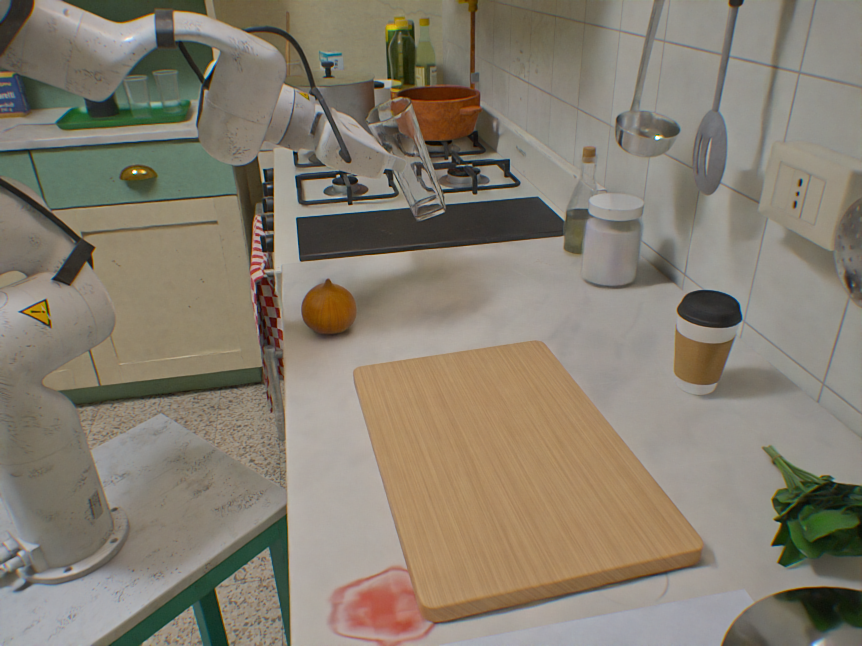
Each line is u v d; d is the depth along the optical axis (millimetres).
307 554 595
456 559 562
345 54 2373
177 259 2142
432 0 2343
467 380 793
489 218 1341
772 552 583
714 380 772
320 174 1528
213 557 795
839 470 670
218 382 2443
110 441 987
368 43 2370
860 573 562
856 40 667
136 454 960
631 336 907
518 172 1646
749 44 820
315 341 918
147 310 2203
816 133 731
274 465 2071
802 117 749
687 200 991
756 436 719
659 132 954
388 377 803
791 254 791
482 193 1515
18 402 670
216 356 2316
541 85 1511
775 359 840
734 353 864
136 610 732
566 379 789
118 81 737
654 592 551
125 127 1994
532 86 1567
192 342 2284
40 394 690
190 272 2170
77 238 728
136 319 2210
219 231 2117
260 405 2346
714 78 895
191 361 2308
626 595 549
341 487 668
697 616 529
